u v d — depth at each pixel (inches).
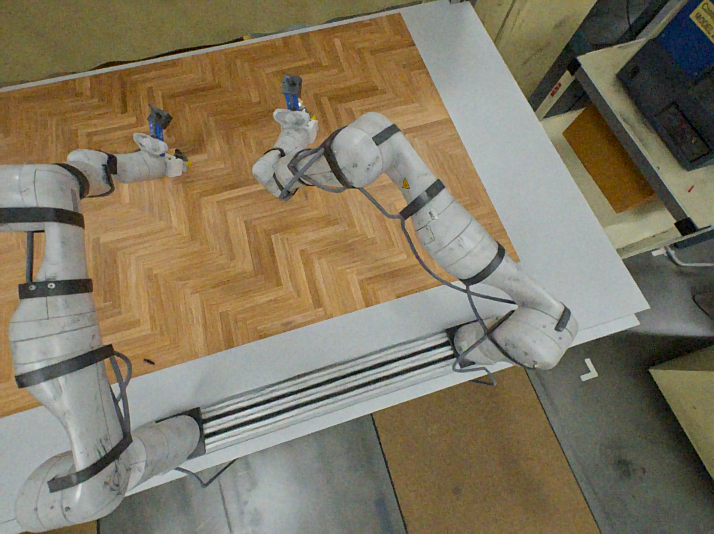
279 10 43.36
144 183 37.61
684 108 39.33
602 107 46.12
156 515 55.77
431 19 46.56
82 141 39.36
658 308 67.90
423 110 41.34
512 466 58.33
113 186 27.93
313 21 45.51
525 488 57.29
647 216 53.70
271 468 58.06
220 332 32.30
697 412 55.06
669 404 59.51
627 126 44.00
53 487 16.09
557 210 37.00
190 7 39.93
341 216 36.49
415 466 58.17
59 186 17.04
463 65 43.85
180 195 37.16
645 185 48.00
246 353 31.72
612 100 45.40
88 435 16.78
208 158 38.78
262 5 41.97
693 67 38.15
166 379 30.91
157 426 24.50
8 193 15.79
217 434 29.46
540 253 35.31
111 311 32.88
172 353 31.63
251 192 37.36
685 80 38.67
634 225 53.16
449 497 56.74
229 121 40.53
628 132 43.72
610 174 52.57
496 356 23.64
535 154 39.39
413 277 34.28
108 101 41.32
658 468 58.67
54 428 29.54
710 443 54.55
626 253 49.20
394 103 41.66
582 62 47.61
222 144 39.43
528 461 58.60
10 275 33.99
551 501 56.72
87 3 36.70
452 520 55.70
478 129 40.52
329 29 45.72
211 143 39.46
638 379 63.41
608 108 45.35
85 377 17.08
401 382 30.24
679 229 41.08
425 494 56.85
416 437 59.64
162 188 37.42
